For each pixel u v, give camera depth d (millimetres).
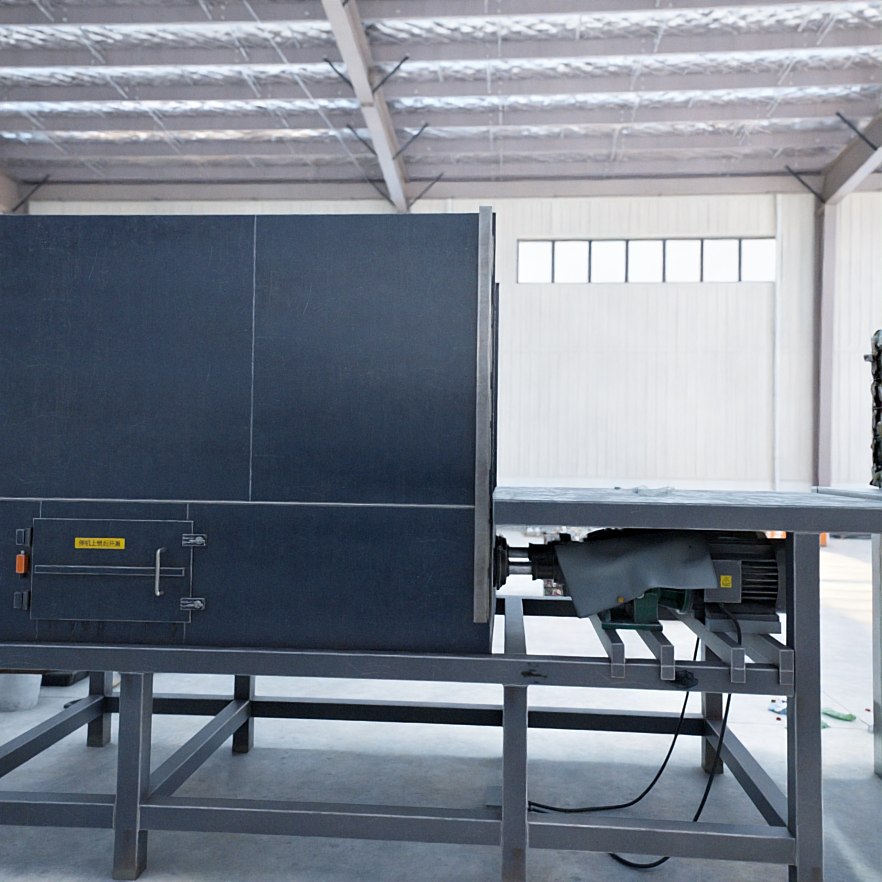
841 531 2910
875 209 18239
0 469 3225
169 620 3146
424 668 3012
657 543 3248
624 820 3002
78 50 14128
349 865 3194
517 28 13155
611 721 4233
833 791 4001
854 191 18183
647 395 18499
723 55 13871
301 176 18732
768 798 3228
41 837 3418
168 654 3090
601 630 3257
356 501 3111
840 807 3821
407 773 4108
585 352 18651
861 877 3192
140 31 13482
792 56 13871
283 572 3125
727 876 3167
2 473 3224
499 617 8111
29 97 15453
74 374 3212
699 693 5599
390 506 3100
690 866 3235
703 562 3124
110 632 3171
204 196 19225
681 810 3739
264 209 19339
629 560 3180
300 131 16938
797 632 2913
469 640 3062
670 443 18444
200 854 3274
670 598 3291
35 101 15443
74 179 19204
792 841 2897
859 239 18250
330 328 3138
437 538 3082
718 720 4168
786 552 3000
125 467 3186
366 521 3105
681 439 18427
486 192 18691
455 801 3787
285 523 3130
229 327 3169
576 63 14178
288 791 3877
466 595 3067
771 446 18269
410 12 12456
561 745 4539
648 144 16929
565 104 15634
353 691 5509
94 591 3173
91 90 15363
